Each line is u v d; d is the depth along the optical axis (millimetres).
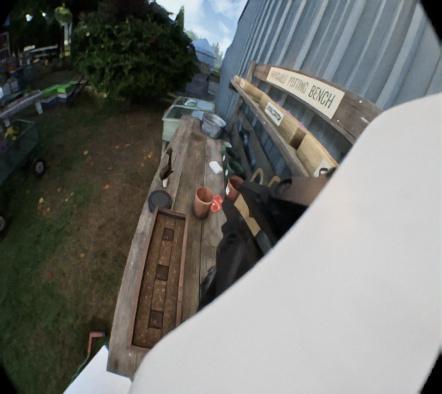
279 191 53
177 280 408
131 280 405
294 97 529
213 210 757
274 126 391
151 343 270
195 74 10719
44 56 3448
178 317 329
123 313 331
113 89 1718
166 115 1665
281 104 762
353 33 250
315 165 227
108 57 1369
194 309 439
